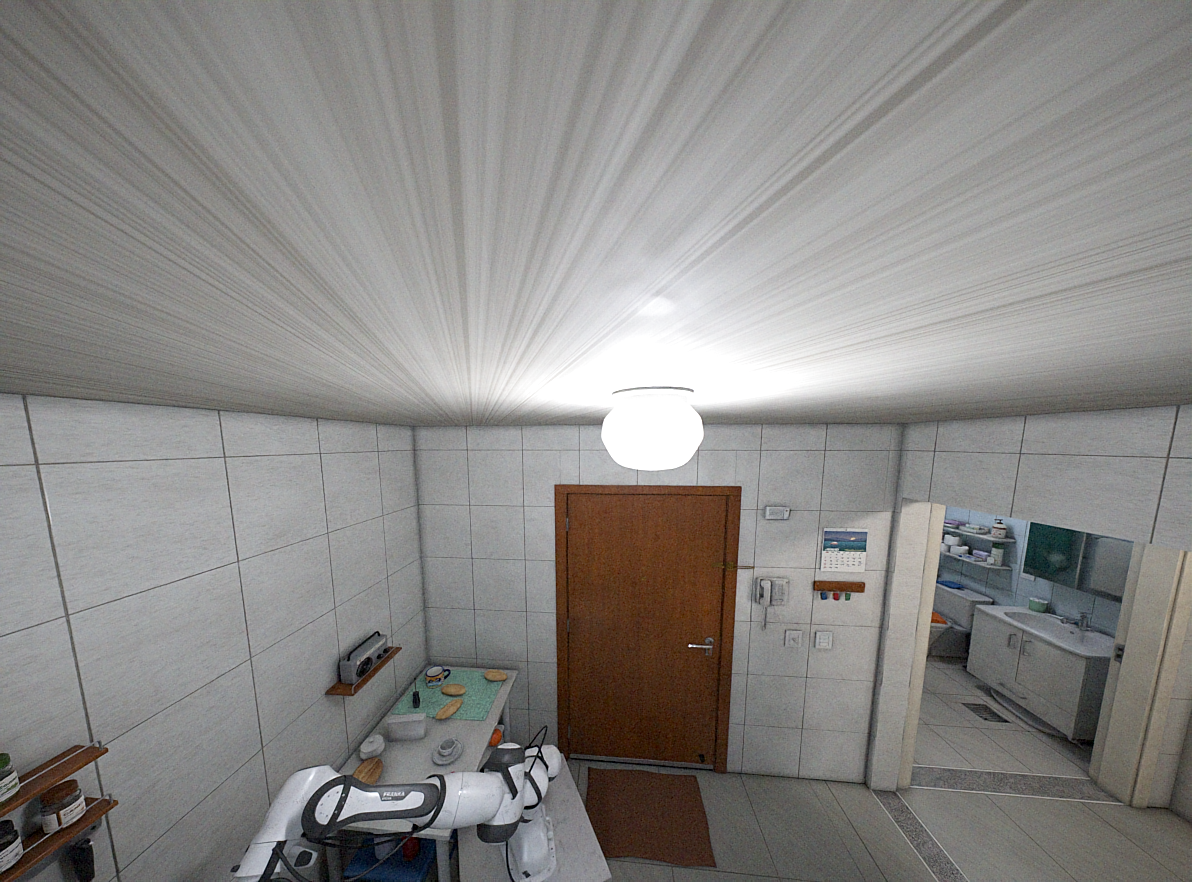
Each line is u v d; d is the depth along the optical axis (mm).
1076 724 1948
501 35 73
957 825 1608
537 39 74
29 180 113
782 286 191
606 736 1909
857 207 127
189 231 141
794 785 1796
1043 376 455
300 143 99
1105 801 1714
